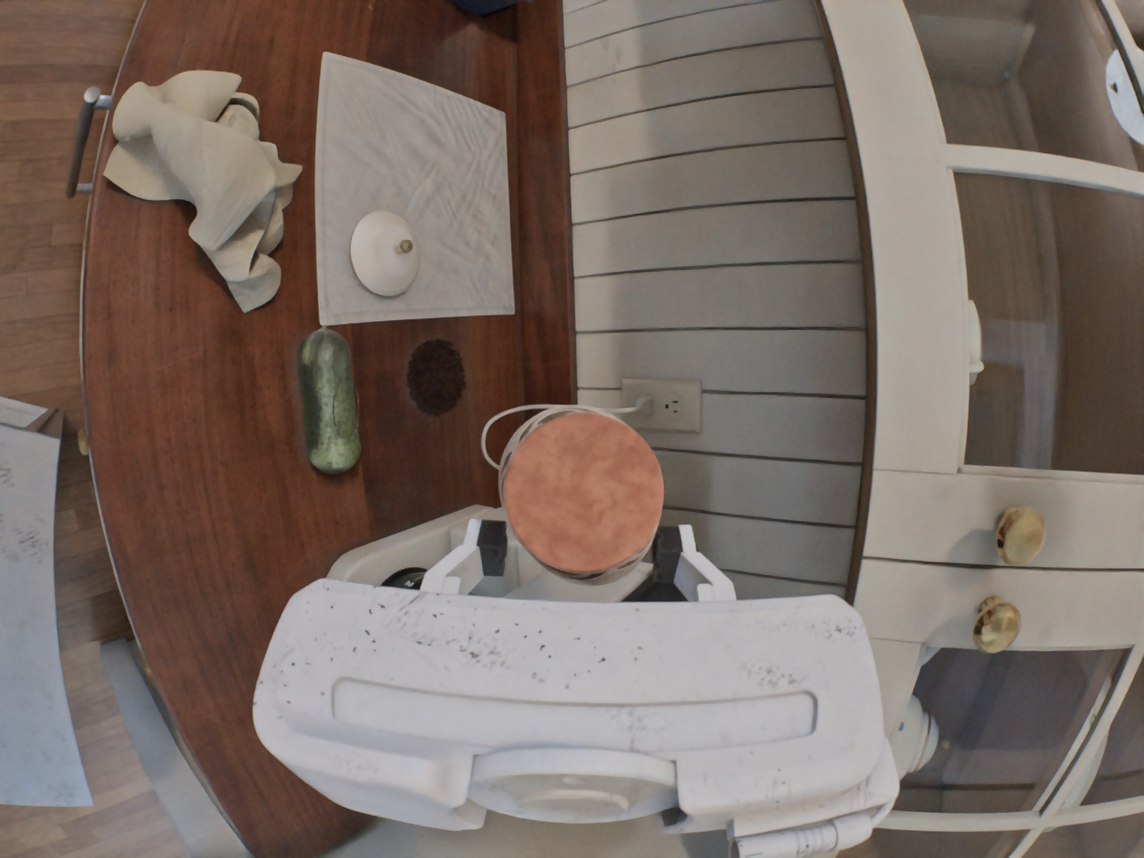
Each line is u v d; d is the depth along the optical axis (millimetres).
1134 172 121
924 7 261
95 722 710
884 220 235
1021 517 188
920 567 249
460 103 609
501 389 739
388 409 568
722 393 627
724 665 137
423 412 615
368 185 508
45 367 688
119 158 257
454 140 610
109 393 294
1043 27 176
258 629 422
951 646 240
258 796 384
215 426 388
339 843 481
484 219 679
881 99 216
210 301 372
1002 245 392
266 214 373
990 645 198
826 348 546
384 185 527
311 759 98
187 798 460
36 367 665
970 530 229
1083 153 203
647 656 141
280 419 449
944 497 237
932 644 248
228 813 346
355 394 527
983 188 390
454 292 644
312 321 473
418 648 141
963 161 198
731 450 630
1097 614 171
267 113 381
